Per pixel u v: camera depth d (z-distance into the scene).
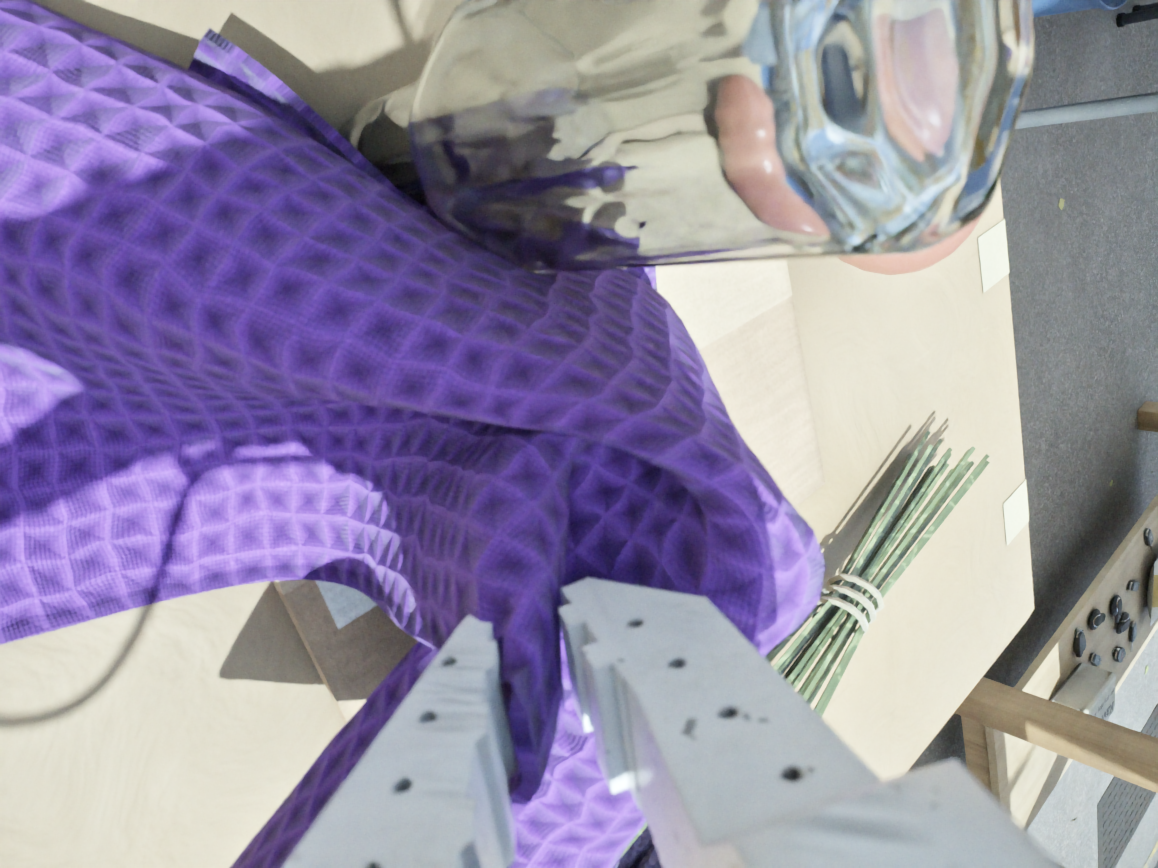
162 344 0.119
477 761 0.083
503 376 0.113
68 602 0.153
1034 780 1.979
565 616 0.102
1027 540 0.423
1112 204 2.209
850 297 0.296
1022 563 0.423
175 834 0.174
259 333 0.113
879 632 0.343
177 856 0.175
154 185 0.116
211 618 0.173
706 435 0.115
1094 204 2.135
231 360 0.117
